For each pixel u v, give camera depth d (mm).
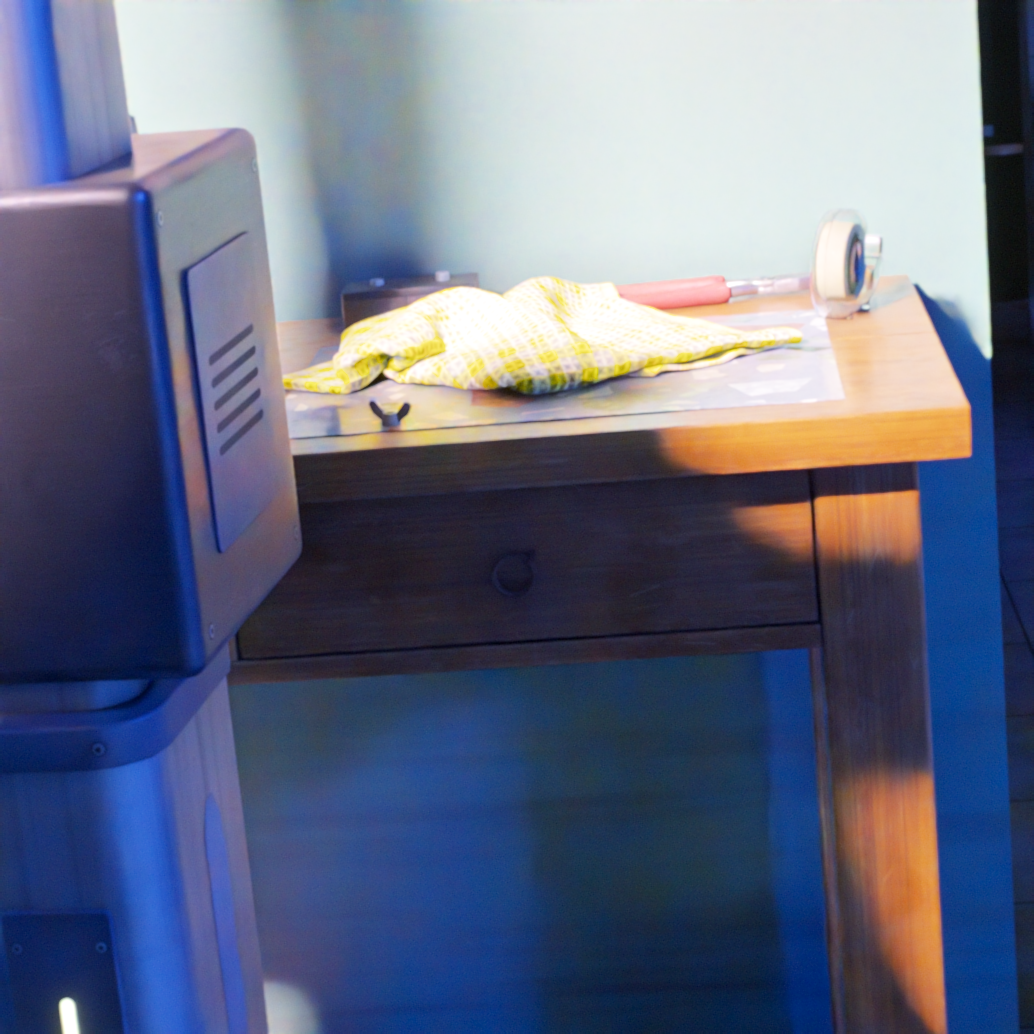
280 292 2052
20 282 860
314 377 1793
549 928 2179
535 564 1649
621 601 1652
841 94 1985
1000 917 2152
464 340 1803
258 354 968
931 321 2026
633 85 1993
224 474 917
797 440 1583
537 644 1663
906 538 1625
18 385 870
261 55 2005
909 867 1682
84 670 894
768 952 2173
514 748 2140
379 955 2195
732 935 2171
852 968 1703
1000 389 5297
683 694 2118
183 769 927
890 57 1976
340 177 2025
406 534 1649
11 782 898
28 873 907
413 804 2158
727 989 2184
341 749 2149
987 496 2060
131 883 905
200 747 948
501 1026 2205
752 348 1769
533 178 2016
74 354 864
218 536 908
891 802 1671
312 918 2190
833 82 1983
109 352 862
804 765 2128
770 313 1895
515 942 2185
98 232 851
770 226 2015
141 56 2010
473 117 2007
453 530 1646
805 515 1630
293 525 1011
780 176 2004
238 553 935
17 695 906
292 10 1994
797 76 1984
